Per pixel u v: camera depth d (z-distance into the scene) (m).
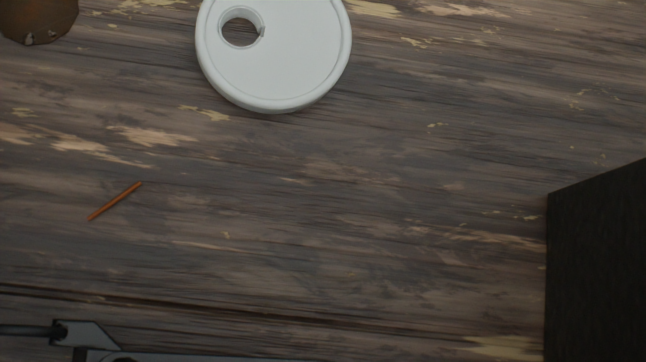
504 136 0.229
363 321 0.205
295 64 0.218
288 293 0.204
